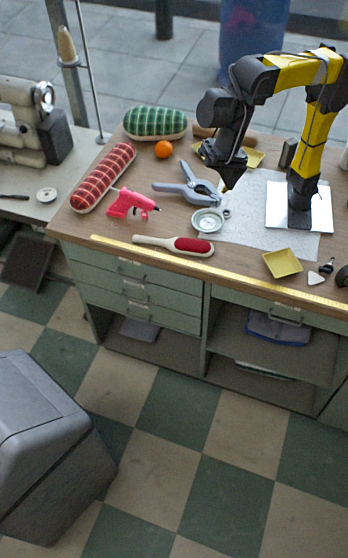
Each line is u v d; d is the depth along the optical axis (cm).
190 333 157.5
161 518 165.5
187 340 196.6
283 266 119.5
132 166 145.5
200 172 143.0
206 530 162.9
